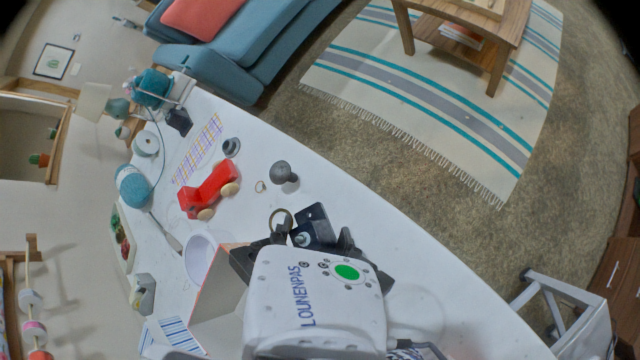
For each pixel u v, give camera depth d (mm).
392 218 263
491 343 200
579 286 535
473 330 213
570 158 566
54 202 521
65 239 483
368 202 276
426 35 756
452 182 869
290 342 109
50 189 532
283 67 1259
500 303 201
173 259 447
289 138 326
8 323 141
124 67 1869
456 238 861
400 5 582
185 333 415
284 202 326
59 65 1012
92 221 643
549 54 508
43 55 681
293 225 319
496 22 376
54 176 577
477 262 815
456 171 860
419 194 934
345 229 261
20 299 184
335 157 1103
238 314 359
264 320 125
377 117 1013
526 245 707
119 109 987
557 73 516
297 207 317
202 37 925
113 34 1379
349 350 113
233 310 360
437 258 239
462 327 220
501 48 441
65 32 752
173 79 405
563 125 565
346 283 166
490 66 636
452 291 229
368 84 1023
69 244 487
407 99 941
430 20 735
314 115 1157
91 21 965
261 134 348
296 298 143
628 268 223
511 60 660
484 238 804
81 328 349
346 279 171
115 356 375
